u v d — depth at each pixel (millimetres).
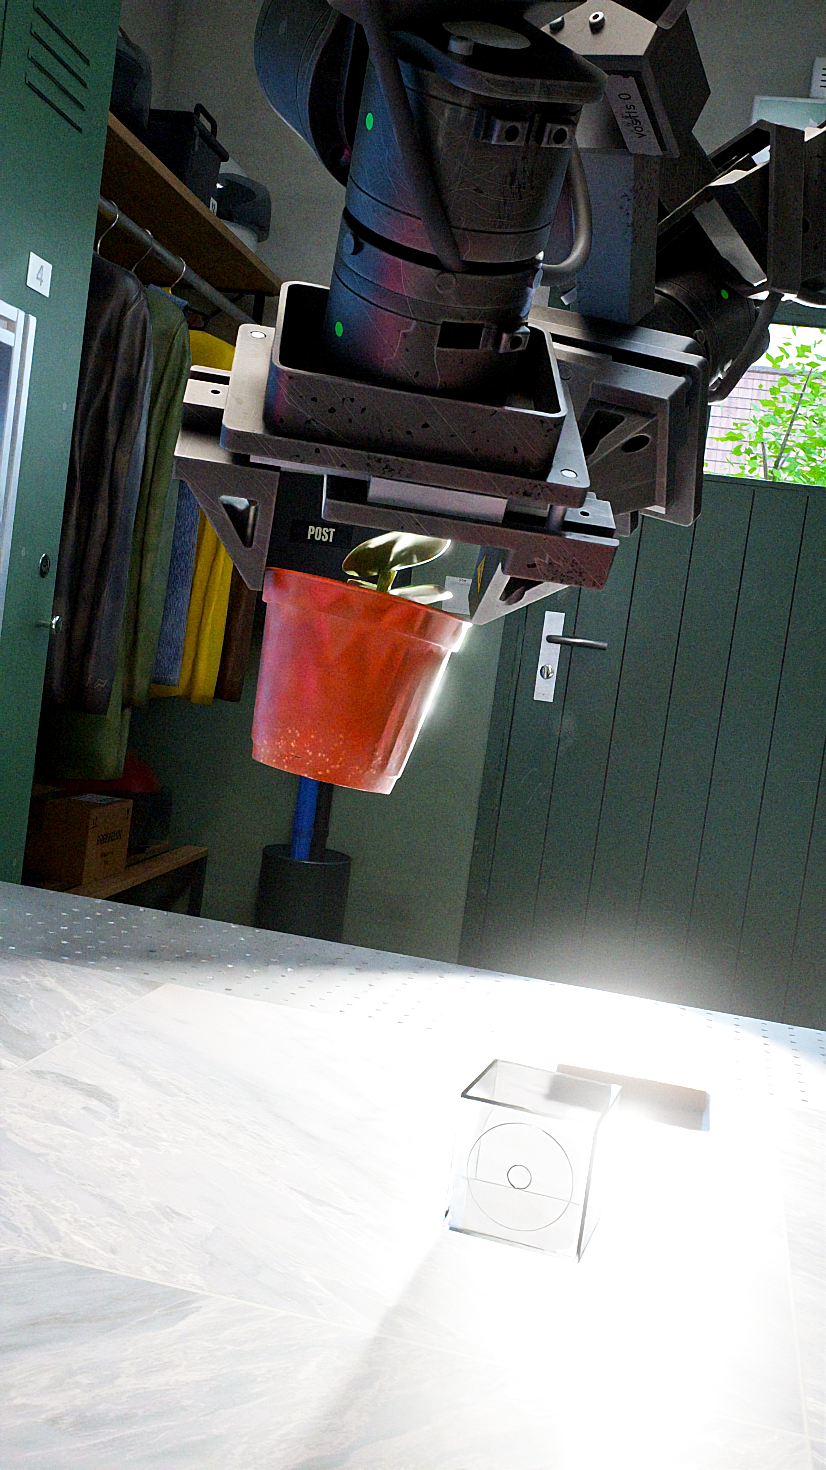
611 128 511
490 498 413
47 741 2244
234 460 432
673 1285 748
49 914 1393
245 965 1298
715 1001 3197
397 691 457
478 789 3274
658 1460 582
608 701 3206
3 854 1889
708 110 3111
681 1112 1037
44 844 2761
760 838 3162
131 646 2232
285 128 3277
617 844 3218
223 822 3386
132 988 1169
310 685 454
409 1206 804
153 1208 757
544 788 3241
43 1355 599
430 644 460
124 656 2216
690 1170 921
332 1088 987
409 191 364
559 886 3246
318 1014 1166
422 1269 727
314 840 3223
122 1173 796
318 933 3150
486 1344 659
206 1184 797
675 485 533
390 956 1409
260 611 3186
